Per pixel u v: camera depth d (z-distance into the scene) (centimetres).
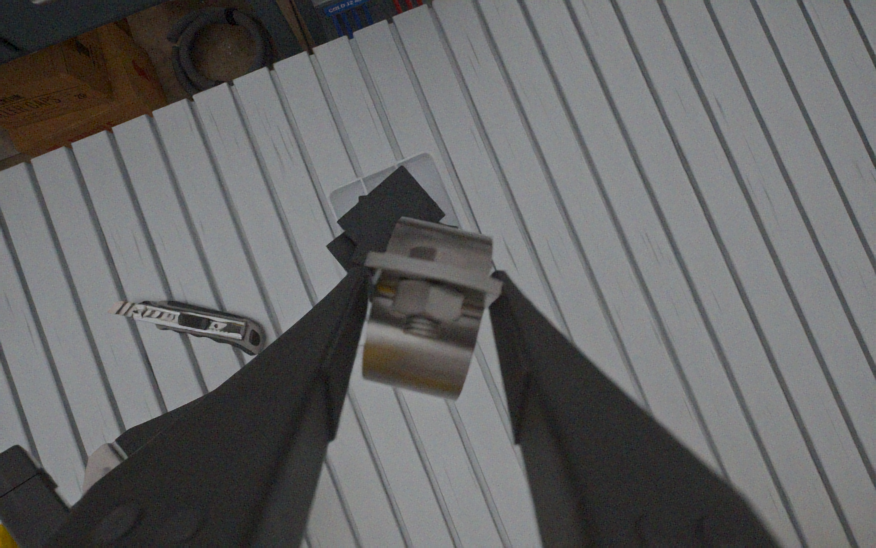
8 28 58.7
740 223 53.4
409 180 47.0
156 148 54.5
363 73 56.0
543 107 54.4
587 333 52.8
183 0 110.2
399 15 55.2
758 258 53.2
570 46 54.8
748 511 5.5
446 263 11.1
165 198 54.1
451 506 51.9
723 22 54.8
